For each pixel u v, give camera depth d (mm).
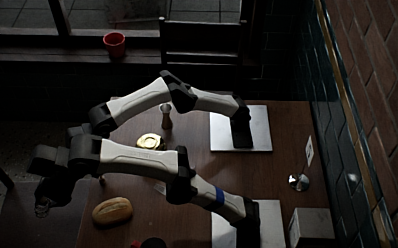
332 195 1324
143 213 1319
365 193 1056
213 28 1832
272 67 2151
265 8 1882
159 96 1191
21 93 2380
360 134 1096
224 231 1262
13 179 2290
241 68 1966
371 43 1042
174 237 1264
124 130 1547
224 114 1393
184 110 1256
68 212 1644
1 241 1566
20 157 2389
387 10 954
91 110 1186
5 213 1644
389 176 918
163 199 1351
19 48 2177
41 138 2480
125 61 2101
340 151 1256
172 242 1253
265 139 1496
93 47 2177
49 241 1564
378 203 979
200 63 2085
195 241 1255
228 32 1842
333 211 1310
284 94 2191
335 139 1307
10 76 2280
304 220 1143
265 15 1913
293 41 1993
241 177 1405
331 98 1360
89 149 888
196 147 1491
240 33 1840
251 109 1594
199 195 1021
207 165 1438
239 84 2029
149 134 1411
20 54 2145
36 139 2476
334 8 1358
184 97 1214
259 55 2092
